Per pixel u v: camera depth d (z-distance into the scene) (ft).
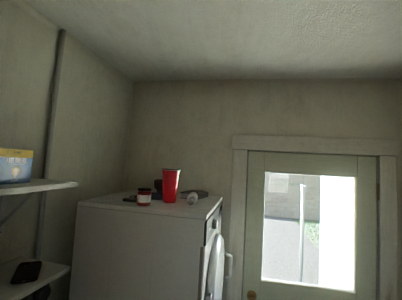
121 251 3.348
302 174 4.994
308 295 4.700
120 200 3.873
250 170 5.197
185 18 3.205
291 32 3.386
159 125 5.737
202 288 3.073
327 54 3.963
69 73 3.893
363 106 4.864
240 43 3.788
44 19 3.336
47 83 3.471
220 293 4.043
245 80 5.391
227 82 5.499
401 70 4.368
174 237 3.216
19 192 2.260
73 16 3.280
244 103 5.376
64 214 3.892
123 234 3.369
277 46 3.809
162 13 3.121
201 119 5.540
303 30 3.316
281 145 5.039
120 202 3.696
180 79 5.616
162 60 4.604
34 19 3.204
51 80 3.540
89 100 4.415
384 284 4.389
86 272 3.422
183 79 5.605
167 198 3.879
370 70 4.467
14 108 2.985
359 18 2.962
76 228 3.530
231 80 5.452
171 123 5.680
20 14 3.000
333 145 4.830
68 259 4.004
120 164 5.580
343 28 3.200
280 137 5.061
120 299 3.275
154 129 5.752
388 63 4.127
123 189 5.732
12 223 3.004
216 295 3.489
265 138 5.122
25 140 3.155
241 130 5.324
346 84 4.977
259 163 5.174
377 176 4.675
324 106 5.020
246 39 3.656
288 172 5.035
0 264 2.845
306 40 3.572
